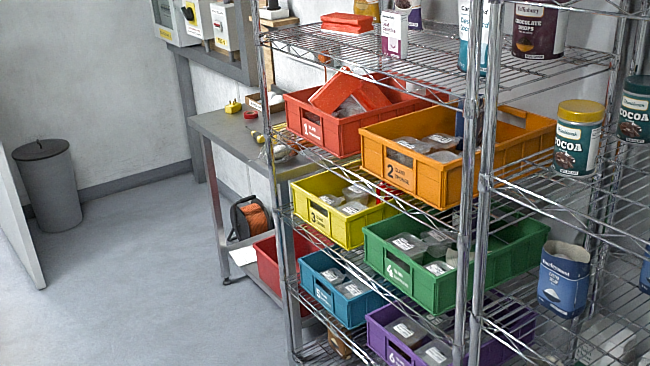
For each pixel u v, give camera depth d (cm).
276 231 209.6
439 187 133.4
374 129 155.7
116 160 401.5
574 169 111.9
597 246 152.3
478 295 128.0
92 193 399.4
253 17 177.7
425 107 176.5
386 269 163.0
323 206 181.9
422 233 180.6
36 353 265.3
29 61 351.9
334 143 166.3
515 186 111.1
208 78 360.8
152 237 351.9
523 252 160.0
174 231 356.9
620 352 143.4
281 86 285.2
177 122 416.9
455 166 132.4
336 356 230.5
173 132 417.7
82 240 353.4
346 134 163.7
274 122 255.3
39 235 361.9
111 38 373.5
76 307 294.3
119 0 368.6
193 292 300.0
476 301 128.8
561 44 133.6
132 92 392.2
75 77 369.3
